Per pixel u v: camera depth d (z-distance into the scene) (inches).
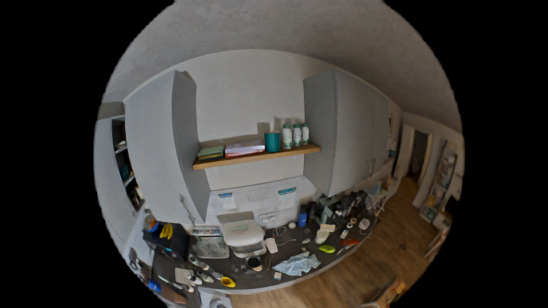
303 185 39.26
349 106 20.79
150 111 9.13
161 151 12.02
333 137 23.04
